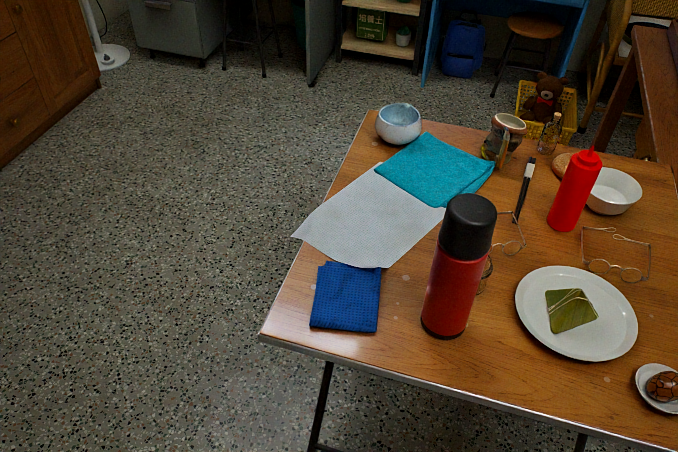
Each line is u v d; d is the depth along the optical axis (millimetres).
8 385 1634
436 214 1128
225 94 2807
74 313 1824
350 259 1032
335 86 2883
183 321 1809
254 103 2752
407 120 1328
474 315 949
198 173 2353
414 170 1217
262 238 2085
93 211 2174
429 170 1218
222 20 3017
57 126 2581
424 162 1239
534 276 993
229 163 2406
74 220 2136
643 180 1219
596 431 809
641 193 1101
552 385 856
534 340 914
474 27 2774
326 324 915
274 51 3144
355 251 1050
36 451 1497
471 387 851
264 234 2101
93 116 2645
